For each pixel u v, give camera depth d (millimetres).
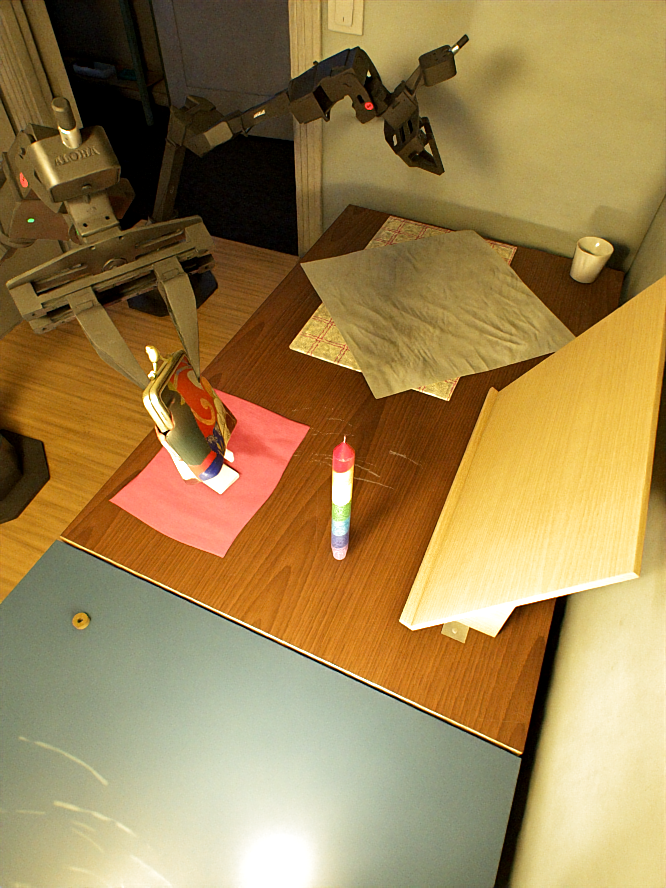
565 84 1113
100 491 805
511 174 1279
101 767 587
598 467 554
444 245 1219
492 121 1217
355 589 719
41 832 551
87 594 707
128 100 3610
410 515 791
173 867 536
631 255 1296
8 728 609
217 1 2821
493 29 1098
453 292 1113
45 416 1049
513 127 1208
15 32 1592
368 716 624
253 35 2898
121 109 3518
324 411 912
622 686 466
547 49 1085
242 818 562
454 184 1350
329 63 804
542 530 568
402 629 687
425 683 648
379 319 1055
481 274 1154
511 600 538
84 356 1154
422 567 721
